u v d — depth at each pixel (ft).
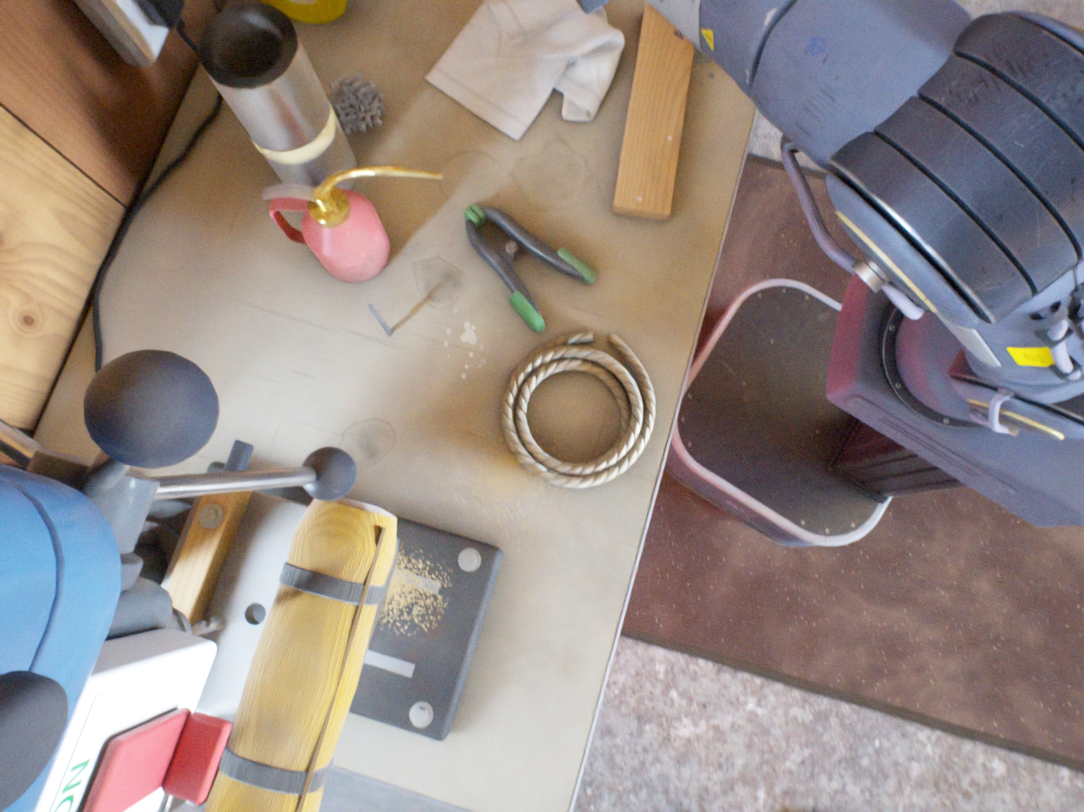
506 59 2.726
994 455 2.248
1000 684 5.176
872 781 5.060
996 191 0.777
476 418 2.458
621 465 2.351
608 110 2.694
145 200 2.603
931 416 2.258
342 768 2.237
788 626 5.247
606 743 5.099
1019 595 5.301
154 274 2.554
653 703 5.154
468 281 2.556
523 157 2.653
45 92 2.112
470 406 2.466
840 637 5.234
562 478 2.341
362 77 2.591
